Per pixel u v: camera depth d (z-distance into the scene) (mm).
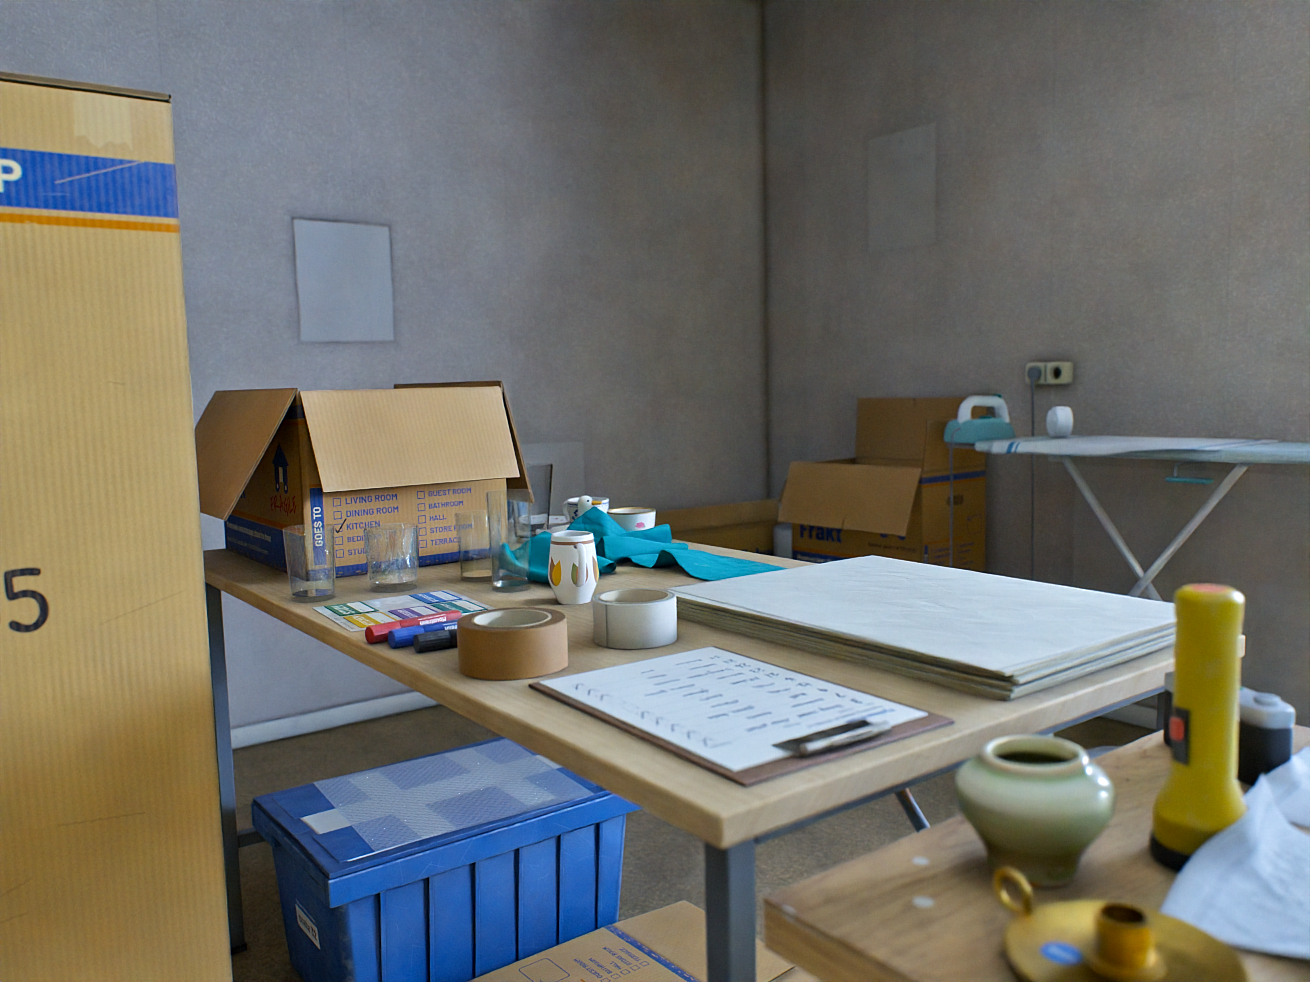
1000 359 3427
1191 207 2903
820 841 2406
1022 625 1096
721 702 936
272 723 3190
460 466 1682
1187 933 600
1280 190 2721
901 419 3711
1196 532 2965
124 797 1093
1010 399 3410
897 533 3243
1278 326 2751
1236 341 2838
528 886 1856
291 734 3227
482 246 3512
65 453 1039
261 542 1771
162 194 1075
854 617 1152
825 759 795
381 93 3270
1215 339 2881
